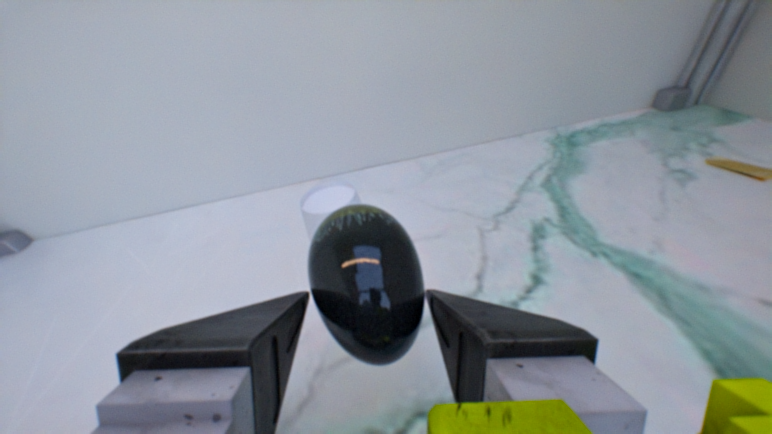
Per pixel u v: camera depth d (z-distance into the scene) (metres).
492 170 0.380
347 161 0.435
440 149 0.444
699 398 0.160
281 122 0.386
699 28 0.382
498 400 0.054
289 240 0.337
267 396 0.065
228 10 0.305
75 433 0.203
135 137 0.373
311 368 0.211
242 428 0.052
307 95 0.369
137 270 0.342
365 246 0.095
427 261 0.274
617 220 0.273
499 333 0.062
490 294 0.234
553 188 0.328
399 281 0.093
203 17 0.306
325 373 0.206
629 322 0.198
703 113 0.403
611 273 0.230
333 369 0.208
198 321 0.072
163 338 0.059
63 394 0.229
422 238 0.300
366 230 0.099
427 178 0.393
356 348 0.090
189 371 0.054
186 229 0.396
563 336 0.061
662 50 0.394
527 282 0.237
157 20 0.302
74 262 0.379
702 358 0.174
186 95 0.350
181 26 0.308
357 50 0.344
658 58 0.400
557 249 0.258
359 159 0.436
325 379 0.203
